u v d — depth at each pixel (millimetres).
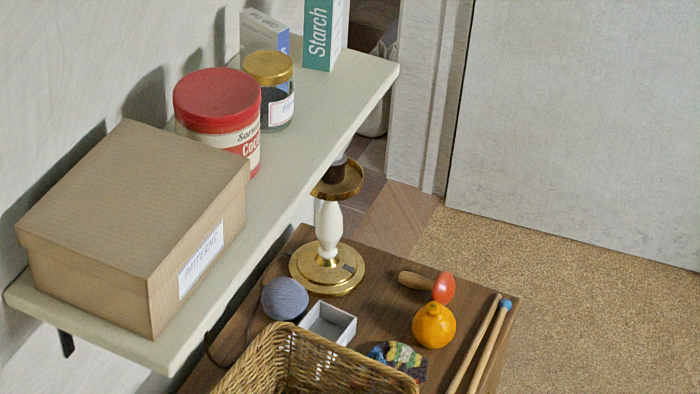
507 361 2578
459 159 2894
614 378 2544
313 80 1300
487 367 1527
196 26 1212
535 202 2899
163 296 937
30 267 970
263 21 1217
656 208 2764
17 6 869
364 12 3907
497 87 2695
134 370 1356
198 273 998
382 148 3244
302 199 1137
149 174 995
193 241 952
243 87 1098
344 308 1609
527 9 2514
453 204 3009
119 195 969
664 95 2530
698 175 2645
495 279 2808
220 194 978
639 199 2765
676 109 2543
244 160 1019
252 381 1405
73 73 993
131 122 1060
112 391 1309
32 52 915
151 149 1026
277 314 1542
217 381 1482
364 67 1330
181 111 1066
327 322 1579
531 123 2731
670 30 2407
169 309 959
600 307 2740
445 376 1510
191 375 1488
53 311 972
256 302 1602
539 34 2548
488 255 2882
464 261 2858
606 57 2521
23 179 968
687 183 2674
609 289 2796
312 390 1451
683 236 2791
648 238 2840
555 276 2827
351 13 3896
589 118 2656
